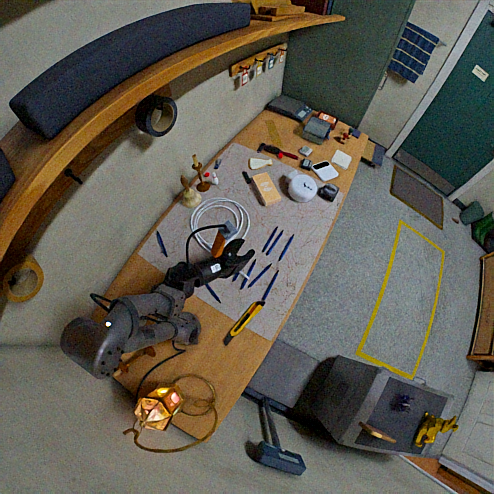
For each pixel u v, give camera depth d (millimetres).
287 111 1020
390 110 1661
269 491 356
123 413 438
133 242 711
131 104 179
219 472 387
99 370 183
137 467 266
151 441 392
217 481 342
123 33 147
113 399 469
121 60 151
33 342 382
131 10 212
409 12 352
